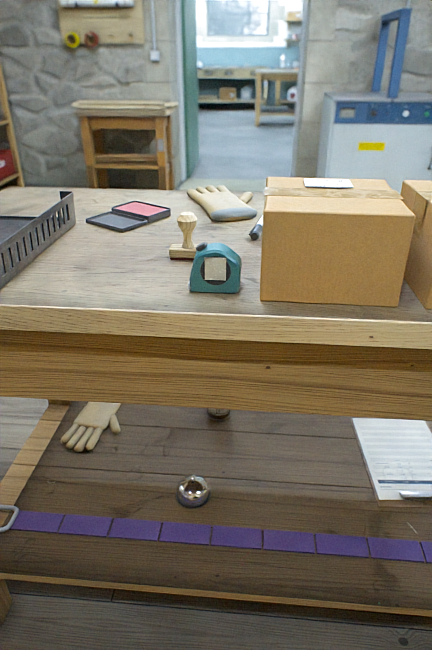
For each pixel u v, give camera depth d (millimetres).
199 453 1304
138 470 1251
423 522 1112
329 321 635
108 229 957
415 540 1071
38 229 816
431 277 637
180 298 687
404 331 633
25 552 1045
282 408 755
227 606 1161
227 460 1281
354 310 655
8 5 4076
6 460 1578
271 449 1317
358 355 696
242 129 8450
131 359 735
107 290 710
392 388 718
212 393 753
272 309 658
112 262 806
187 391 755
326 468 1256
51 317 671
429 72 4040
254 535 1076
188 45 4733
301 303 673
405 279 738
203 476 1233
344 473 1241
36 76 4325
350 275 644
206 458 1288
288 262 645
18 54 4251
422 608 939
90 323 670
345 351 695
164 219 1014
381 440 1342
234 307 663
